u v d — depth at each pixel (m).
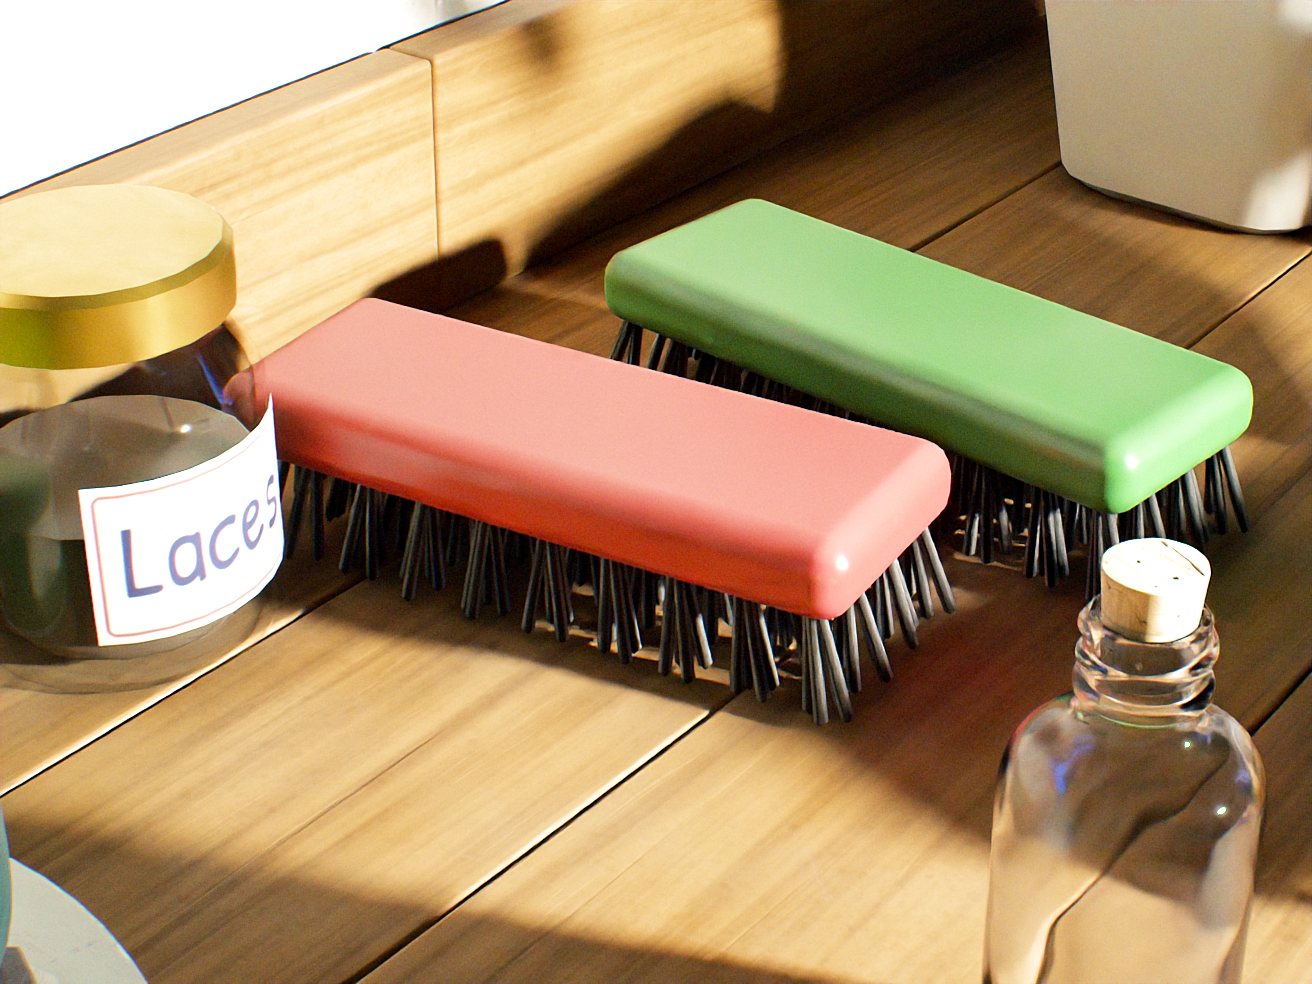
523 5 0.654
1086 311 0.663
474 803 0.453
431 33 0.631
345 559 0.519
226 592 0.479
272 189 0.575
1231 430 0.540
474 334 0.541
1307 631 0.521
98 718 0.468
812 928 0.425
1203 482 0.579
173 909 0.418
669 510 0.479
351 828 0.444
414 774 0.460
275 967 0.406
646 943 0.419
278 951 0.410
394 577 0.524
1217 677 0.504
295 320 0.594
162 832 0.438
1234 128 0.696
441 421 0.504
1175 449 0.521
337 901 0.424
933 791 0.464
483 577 0.507
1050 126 0.788
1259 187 0.702
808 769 0.469
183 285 0.456
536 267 0.672
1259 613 0.527
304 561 0.527
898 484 0.491
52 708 0.470
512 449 0.495
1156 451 0.516
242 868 0.430
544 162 0.663
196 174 0.552
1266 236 0.715
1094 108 0.721
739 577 0.474
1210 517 0.564
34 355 0.447
